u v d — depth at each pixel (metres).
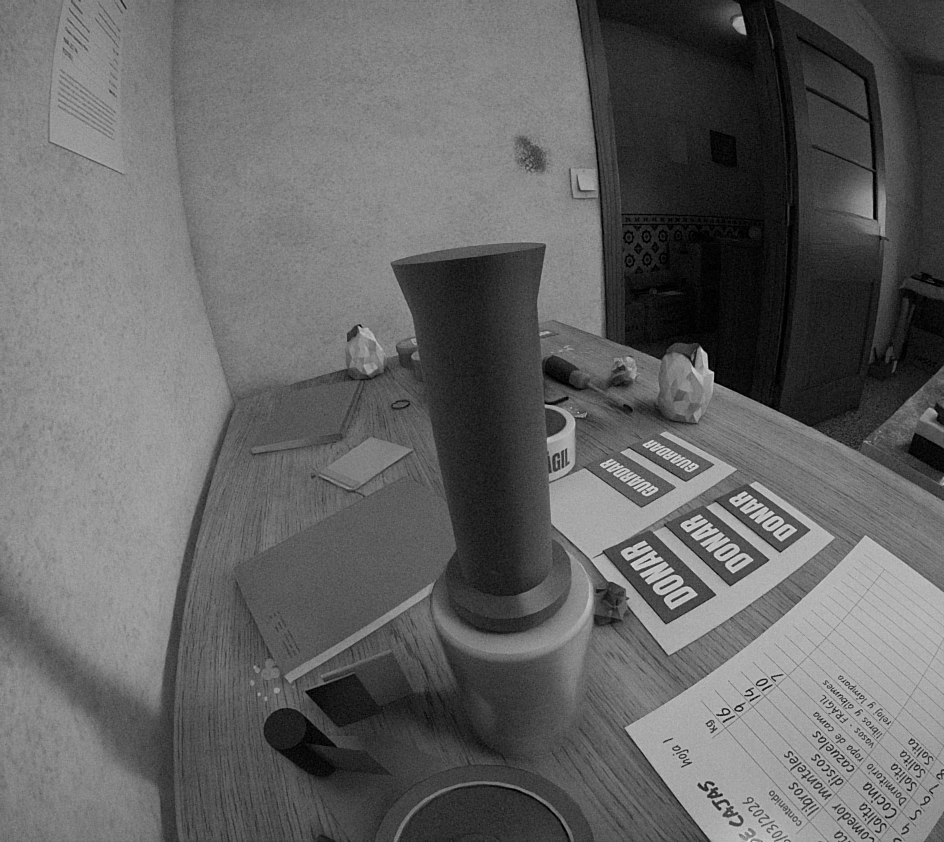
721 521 0.352
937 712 0.130
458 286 0.090
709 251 3.049
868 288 1.573
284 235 0.738
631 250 3.183
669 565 0.318
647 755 0.187
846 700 0.175
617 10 1.994
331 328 0.862
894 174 1.692
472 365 0.101
